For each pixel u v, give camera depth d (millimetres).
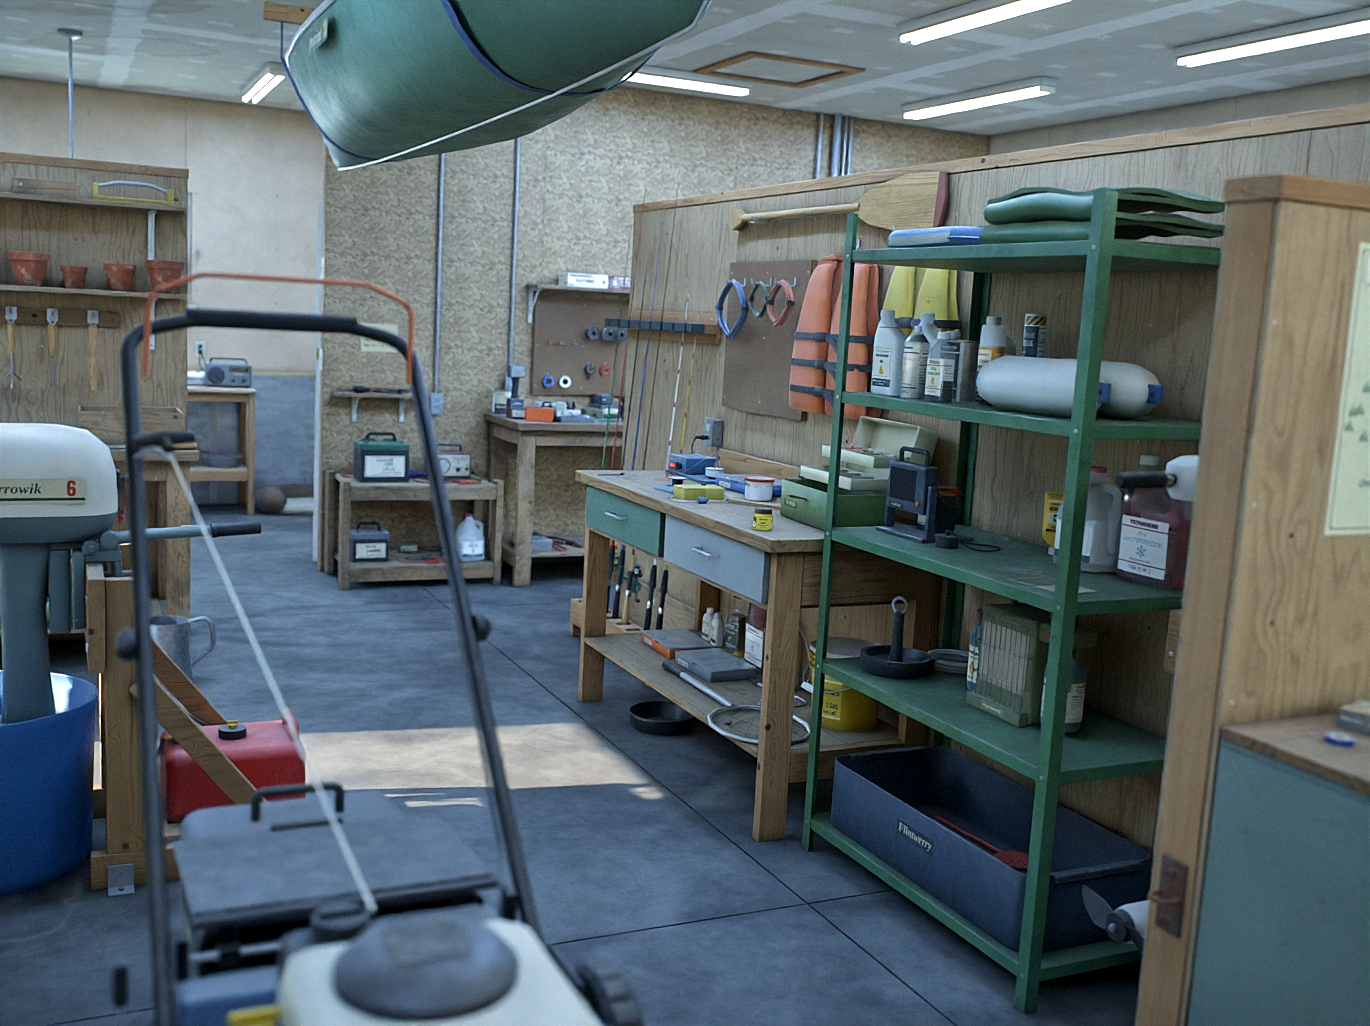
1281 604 2054
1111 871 3064
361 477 6945
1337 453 2053
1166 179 3164
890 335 3510
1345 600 2115
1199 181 3073
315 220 9462
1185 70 6333
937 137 8568
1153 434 2851
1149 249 2767
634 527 4592
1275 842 1949
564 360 7700
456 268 7375
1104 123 7784
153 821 1565
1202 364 3072
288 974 1282
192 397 8776
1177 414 3142
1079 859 3391
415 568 7026
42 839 3293
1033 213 2994
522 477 7124
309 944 1374
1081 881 3045
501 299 7511
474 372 7510
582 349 7736
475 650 1861
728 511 4173
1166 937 2136
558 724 4842
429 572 7063
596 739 4695
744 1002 2936
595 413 7425
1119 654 3323
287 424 9569
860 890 3555
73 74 8289
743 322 4965
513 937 1350
